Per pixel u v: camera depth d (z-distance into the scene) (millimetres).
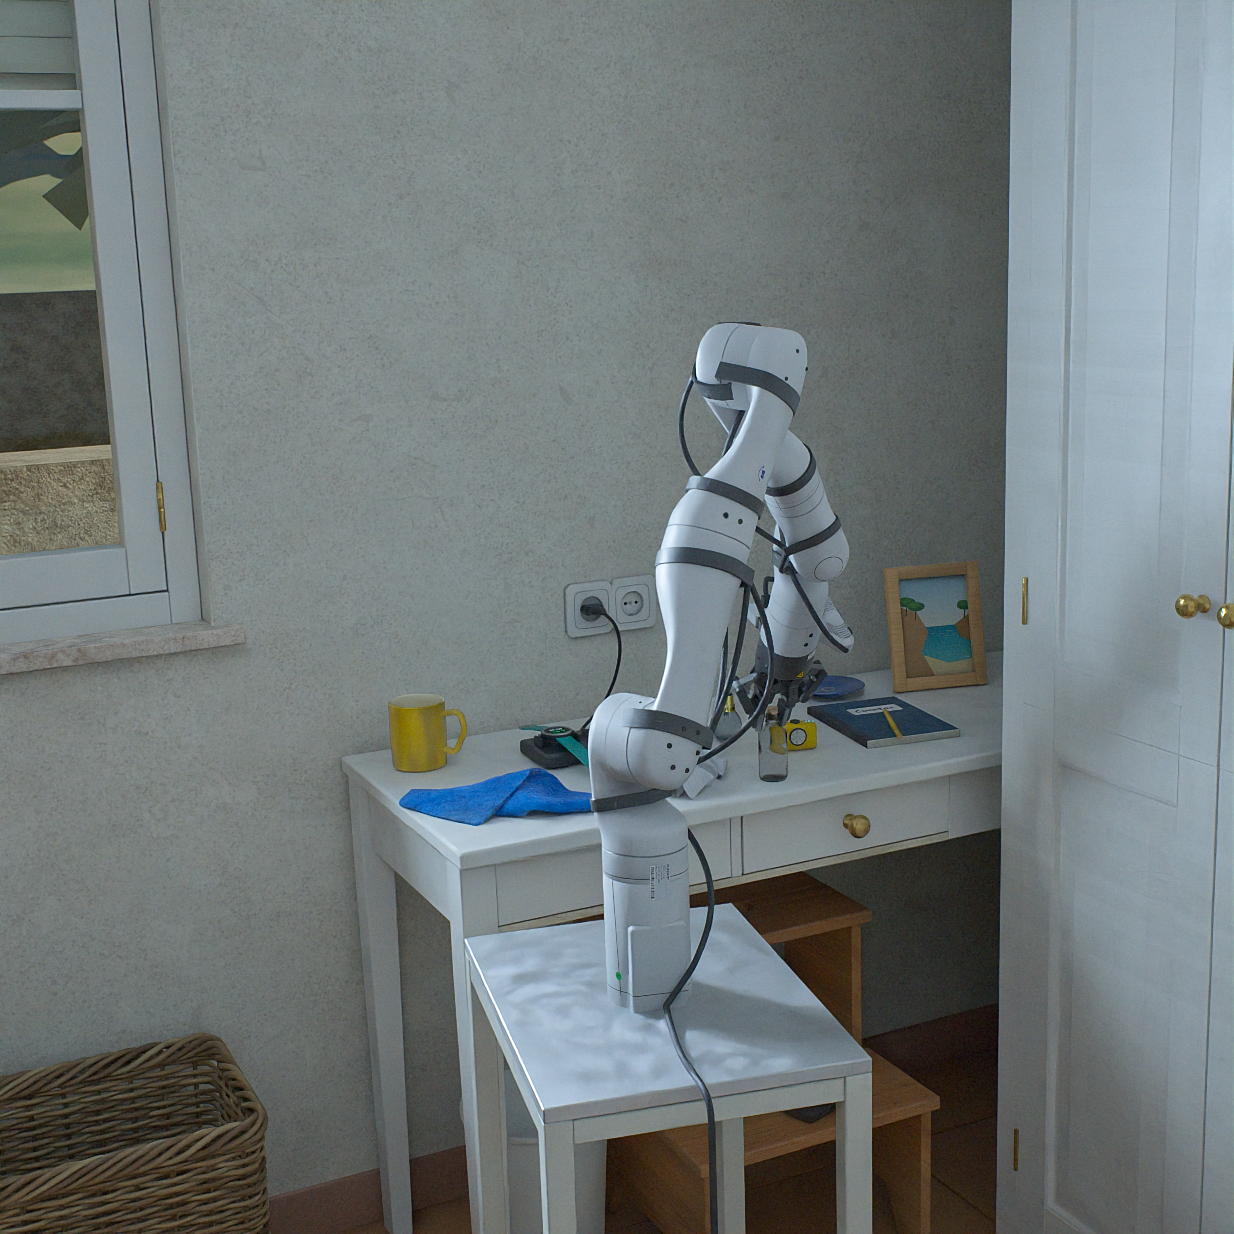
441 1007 2708
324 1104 2649
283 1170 2638
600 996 1880
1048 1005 2362
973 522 2998
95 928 2446
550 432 2620
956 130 2844
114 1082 2436
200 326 2365
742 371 1831
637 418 2680
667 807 1850
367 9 2389
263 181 2368
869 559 2916
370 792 2431
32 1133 2392
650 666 2767
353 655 2544
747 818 2327
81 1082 2415
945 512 2968
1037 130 2166
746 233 2707
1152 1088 2198
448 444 2551
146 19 2318
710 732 1820
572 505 2657
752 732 2597
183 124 2309
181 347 2403
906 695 2776
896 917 3075
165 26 2278
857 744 2516
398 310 2483
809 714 2679
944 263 2879
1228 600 1973
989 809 2512
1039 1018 2382
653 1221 2553
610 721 1800
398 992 2592
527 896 2200
